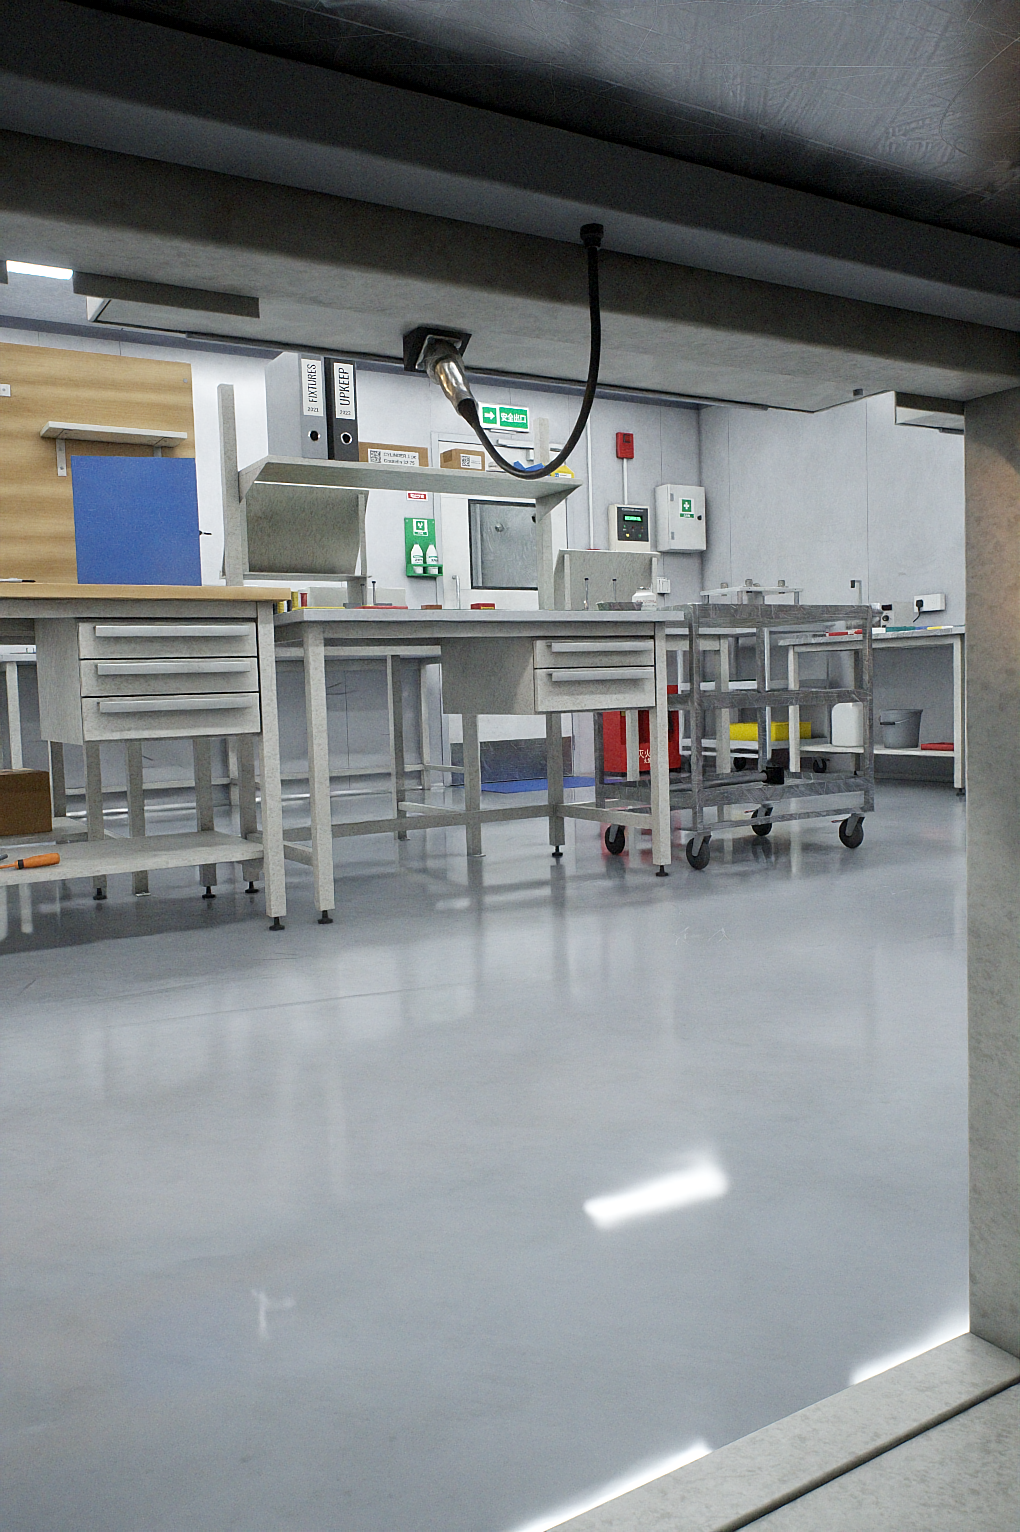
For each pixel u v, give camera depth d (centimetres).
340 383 332.4
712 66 44.1
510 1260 121.0
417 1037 199.4
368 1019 211.2
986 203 57.8
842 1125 154.4
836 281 59.6
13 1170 148.3
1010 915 75.8
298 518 375.9
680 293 57.6
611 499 755.6
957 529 619.8
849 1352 102.6
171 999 229.6
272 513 370.8
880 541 664.2
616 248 54.1
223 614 283.2
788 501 723.6
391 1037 199.9
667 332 59.0
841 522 688.1
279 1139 155.8
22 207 42.2
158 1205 136.7
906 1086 168.2
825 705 697.0
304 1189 139.9
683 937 270.3
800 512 715.5
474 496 704.0
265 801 290.5
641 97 46.2
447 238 51.0
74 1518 84.9
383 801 623.3
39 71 38.0
